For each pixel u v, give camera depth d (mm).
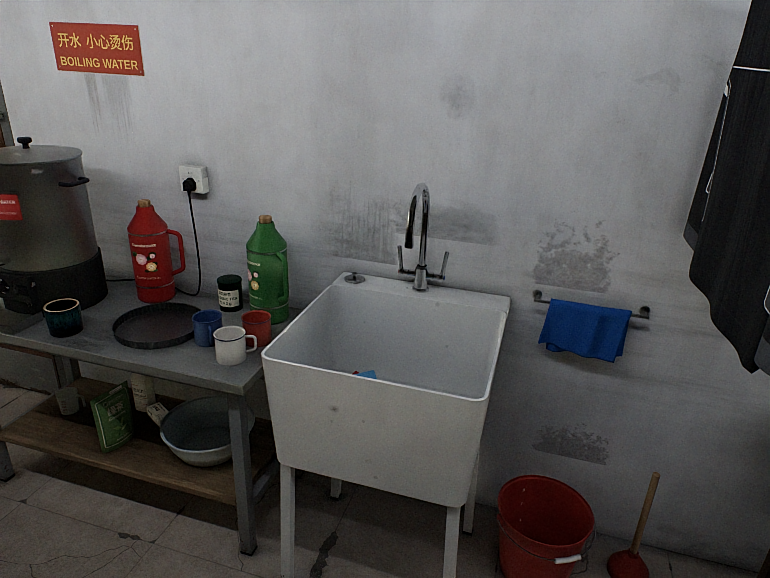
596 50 1431
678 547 1917
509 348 1820
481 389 1750
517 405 1891
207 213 1963
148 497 2065
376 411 1322
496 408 1919
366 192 1760
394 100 1627
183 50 1759
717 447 1740
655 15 1367
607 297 1663
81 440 2010
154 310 1904
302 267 1933
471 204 1677
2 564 1785
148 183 1987
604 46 1423
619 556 1830
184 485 1830
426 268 1727
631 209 1551
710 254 1238
